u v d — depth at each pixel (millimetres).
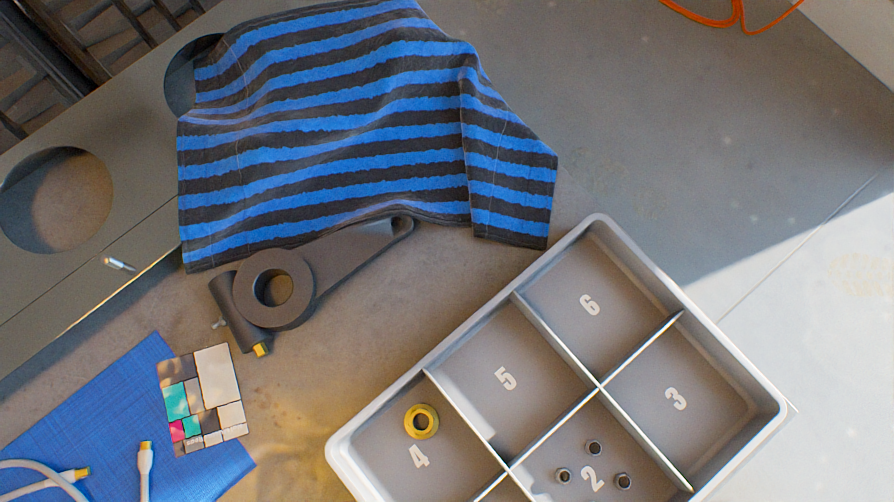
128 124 696
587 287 696
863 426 1538
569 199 724
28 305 650
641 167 1697
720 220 1661
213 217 667
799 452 1524
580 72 1764
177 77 763
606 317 689
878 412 1545
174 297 700
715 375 673
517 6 1814
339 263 682
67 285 654
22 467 658
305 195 722
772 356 1578
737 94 1745
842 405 1549
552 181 726
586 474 650
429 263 707
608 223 665
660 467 646
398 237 689
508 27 1799
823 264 1632
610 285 697
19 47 866
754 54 1773
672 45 1782
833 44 1778
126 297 700
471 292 699
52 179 733
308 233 712
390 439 660
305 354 684
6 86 868
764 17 1800
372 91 698
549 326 687
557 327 686
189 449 660
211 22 725
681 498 620
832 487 1506
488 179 716
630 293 695
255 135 663
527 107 1740
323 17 722
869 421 1540
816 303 1608
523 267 705
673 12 1806
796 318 1600
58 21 871
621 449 656
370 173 730
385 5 718
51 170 736
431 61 718
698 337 671
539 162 731
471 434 661
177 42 719
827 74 1757
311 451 661
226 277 671
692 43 1783
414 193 723
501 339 684
